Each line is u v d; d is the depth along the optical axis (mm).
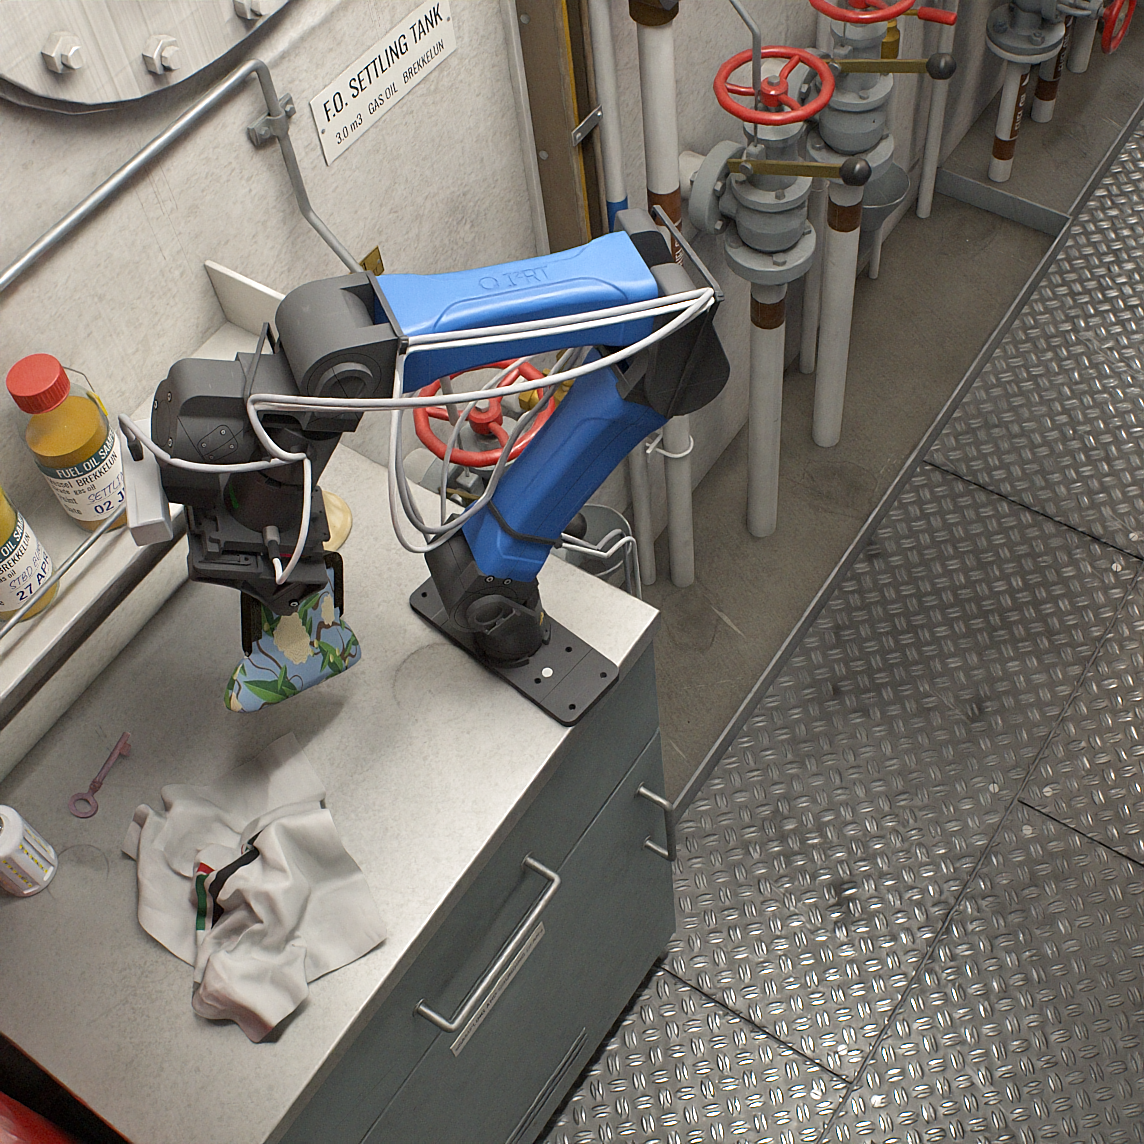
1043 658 2197
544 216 1589
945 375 2521
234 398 897
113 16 949
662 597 2319
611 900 1590
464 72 1364
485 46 1373
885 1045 1896
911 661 2217
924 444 2384
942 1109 1842
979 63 2741
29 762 1246
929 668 2207
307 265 1296
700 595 2314
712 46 1771
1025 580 2278
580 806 1346
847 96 1830
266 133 1153
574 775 1291
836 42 1794
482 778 1198
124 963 1135
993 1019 1901
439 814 1184
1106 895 1980
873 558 2328
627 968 1804
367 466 1396
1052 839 2034
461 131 1404
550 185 1542
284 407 869
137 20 968
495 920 1285
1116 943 1941
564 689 1226
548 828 1295
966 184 2723
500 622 1160
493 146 1464
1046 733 2127
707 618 2289
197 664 1287
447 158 1405
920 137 2631
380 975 1111
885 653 2229
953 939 1968
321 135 1228
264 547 1003
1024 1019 1896
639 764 1447
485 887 1224
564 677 1233
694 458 2368
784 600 2294
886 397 2505
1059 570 2282
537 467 1083
